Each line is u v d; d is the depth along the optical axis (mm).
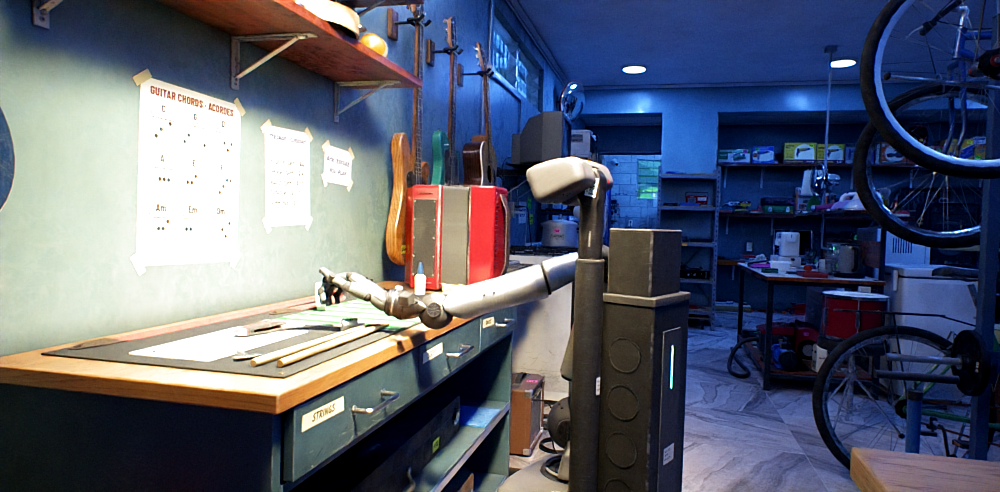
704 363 4561
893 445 2912
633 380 1113
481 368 2238
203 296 1420
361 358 1043
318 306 1493
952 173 1762
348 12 1463
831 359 2487
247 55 1538
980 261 2059
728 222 7792
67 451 925
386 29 2292
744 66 5618
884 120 1794
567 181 1020
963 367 1970
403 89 2460
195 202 1383
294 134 1744
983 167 1742
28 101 1014
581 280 1070
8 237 990
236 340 1126
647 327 1095
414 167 2291
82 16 1101
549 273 1226
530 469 1297
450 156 2668
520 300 1236
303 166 1794
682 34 4739
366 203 2187
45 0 1024
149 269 1267
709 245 6013
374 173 2240
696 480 2443
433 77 2773
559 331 3372
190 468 874
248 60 1543
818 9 4122
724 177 7786
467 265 2008
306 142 1805
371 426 1096
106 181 1161
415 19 2263
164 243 1301
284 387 848
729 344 5339
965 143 6831
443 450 1735
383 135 2300
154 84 1261
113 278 1184
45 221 1049
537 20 4510
